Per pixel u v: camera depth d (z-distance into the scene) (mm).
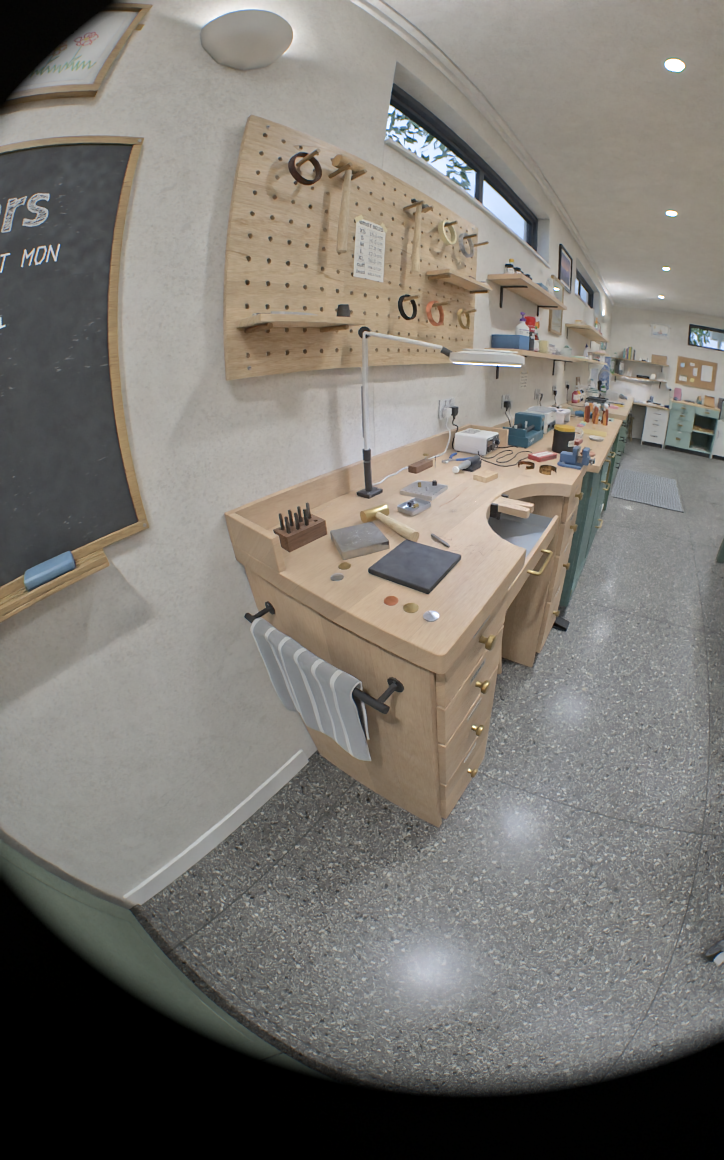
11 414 225
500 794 943
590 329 2930
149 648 512
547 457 1367
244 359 603
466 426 1566
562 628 1751
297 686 624
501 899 581
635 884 567
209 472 618
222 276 522
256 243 533
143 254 362
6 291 151
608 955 346
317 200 611
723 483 4229
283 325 631
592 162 1446
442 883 632
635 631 1724
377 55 514
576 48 561
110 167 211
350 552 671
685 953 267
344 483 969
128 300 373
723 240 2027
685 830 707
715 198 1441
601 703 1306
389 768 752
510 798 927
